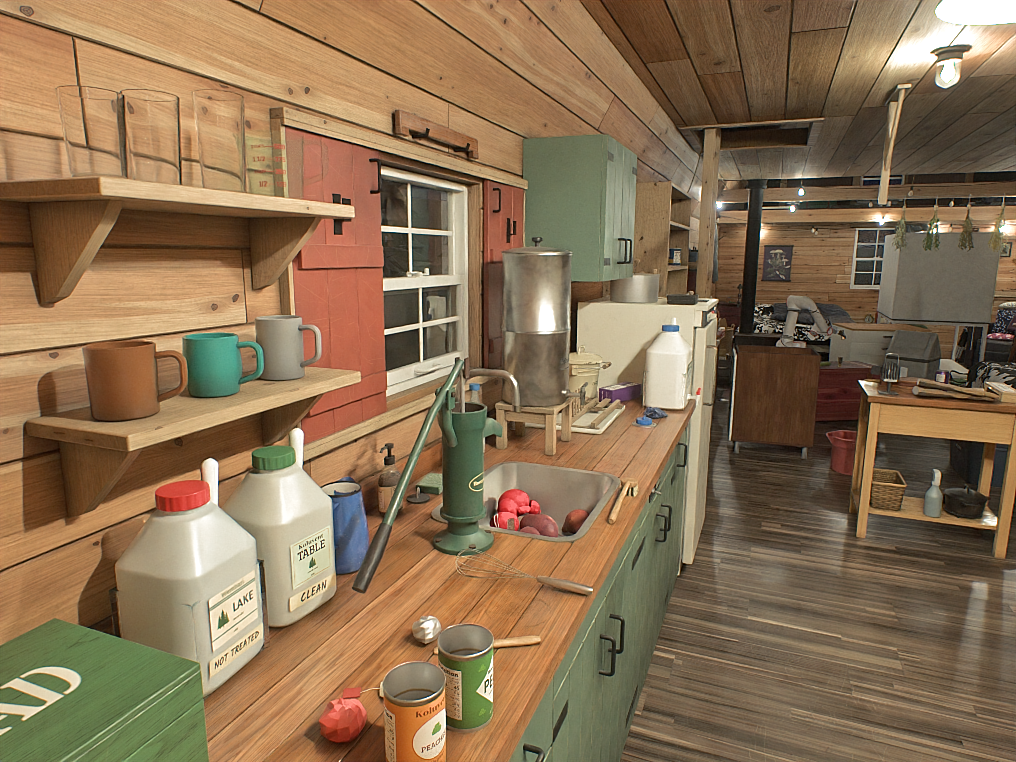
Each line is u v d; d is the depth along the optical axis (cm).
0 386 81.9
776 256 1028.0
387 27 146.8
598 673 148.6
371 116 150.9
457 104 189.2
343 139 136.5
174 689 68.8
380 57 150.4
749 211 732.4
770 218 906.9
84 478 88.3
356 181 143.7
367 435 159.3
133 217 97.2
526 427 235.0
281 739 83.5
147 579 87.8
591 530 147.5
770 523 374.0
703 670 241.1
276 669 97.6
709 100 354.6
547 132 255.3
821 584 304.9
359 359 149.7
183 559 87.7
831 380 589.5
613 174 238.1
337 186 137.7
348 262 141.2
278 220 115.5
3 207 80.8
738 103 360.9
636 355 295.8
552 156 235.3
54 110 85.6
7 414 82.9
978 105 362.8
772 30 244.5
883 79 310.5
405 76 161.9
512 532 145.7
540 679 95.9
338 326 141.6
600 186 230.7
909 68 292.2
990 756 200.4
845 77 307.4
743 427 498.0
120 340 97.4
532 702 92.8
